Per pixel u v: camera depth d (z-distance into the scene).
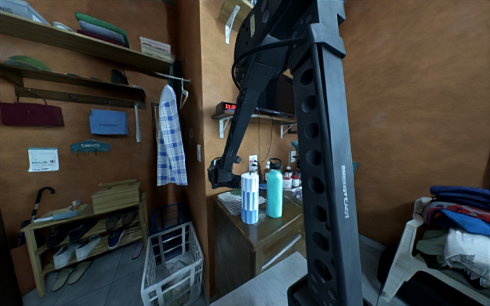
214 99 0.738
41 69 0.870
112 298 0.879
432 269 0.693
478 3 0.780
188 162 1.244
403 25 1.046
